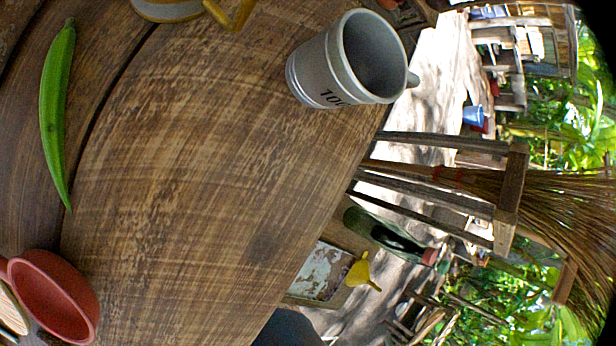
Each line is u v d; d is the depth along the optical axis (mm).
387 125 1290
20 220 66
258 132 133
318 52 92
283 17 120
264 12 114
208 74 112
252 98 127
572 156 1450
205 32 103
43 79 52
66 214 88
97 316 80
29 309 51
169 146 112
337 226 475
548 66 1261
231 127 126
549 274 1385
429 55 1387
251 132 132
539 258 1840
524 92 1676
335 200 172
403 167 461
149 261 120
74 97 77
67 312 81
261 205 146
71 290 67
